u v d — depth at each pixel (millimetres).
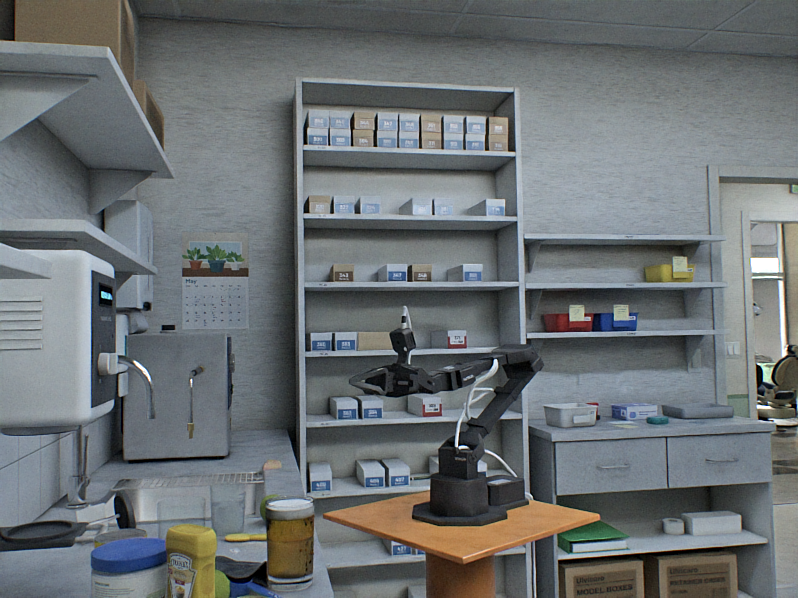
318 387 3074
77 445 1686
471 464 1506
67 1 1405
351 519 1503
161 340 2290
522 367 1684
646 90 3456
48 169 1720
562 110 3370
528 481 2940
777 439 8164
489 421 1586
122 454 2445
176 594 926
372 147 2897
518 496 1607
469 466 1502
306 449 3050
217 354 2320
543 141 3344
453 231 3223
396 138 2936
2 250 690
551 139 3352
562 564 2906
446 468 1545
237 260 3053
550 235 3112
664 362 3399
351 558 2830
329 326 3096
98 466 2176
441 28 3209
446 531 1400
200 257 3025
